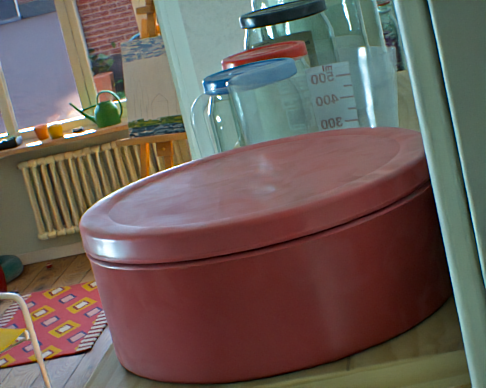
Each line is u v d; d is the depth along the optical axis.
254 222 0.559
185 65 3.110
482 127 0.421
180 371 0.592
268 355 0.575
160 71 6.156
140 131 6.270
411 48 0.442
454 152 0.451
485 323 0.468
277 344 0.574
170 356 0.592
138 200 0.657
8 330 4.573
